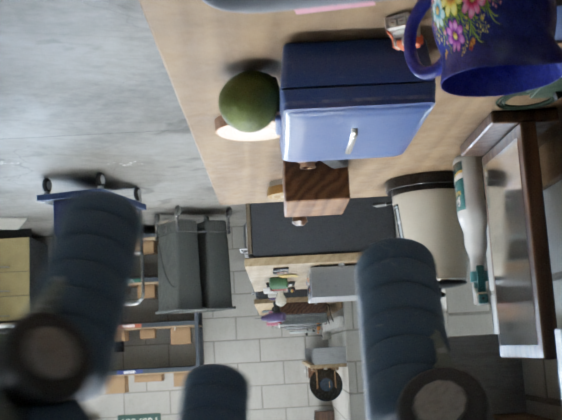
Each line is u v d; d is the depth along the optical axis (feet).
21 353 0.412
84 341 0.441
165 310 23.840
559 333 2.594
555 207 4.959
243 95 3.201
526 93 3.817
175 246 23.668
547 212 5.106
